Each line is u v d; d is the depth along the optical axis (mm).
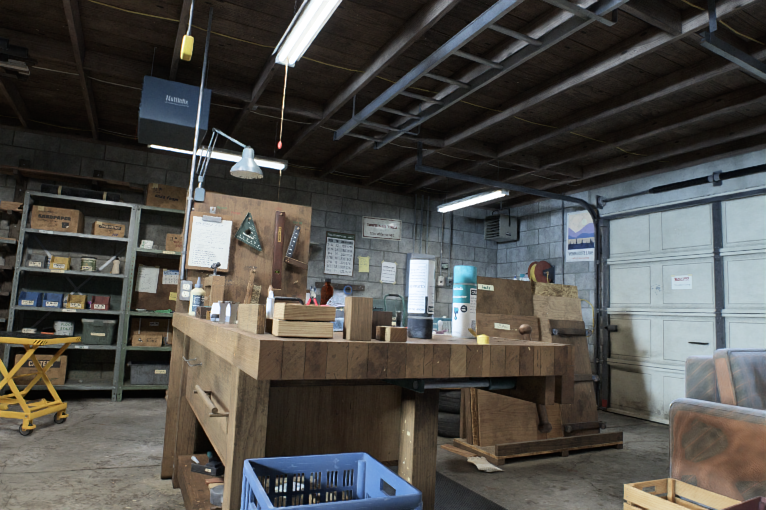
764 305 3978
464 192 6431
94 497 2257
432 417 1541
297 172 6066
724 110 3558
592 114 3911
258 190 5672
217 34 3166
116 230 4617
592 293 5589
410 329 1241
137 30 3147
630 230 5202
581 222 5829
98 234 4522
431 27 2980
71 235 4391
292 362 893
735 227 4247
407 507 1023
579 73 3278
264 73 3513
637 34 2893
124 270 4976
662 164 5033
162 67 3623
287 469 1244
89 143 4928
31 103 4425
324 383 1415
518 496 2602
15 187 4569
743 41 2861
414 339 1166
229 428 1327
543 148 4988
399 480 1133
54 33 3207
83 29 3151
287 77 3735
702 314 4400
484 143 4880
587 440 3518
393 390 1589
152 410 4181
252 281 2808
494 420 3464
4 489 2251
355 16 2905
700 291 4470
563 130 4175
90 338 4432
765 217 4034
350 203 6179
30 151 4687
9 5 2891
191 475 2190
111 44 3335
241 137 5131
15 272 4169
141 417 3903
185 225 2706
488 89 3759
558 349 1186
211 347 1353
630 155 4951
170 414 2597
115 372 4451
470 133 4339
